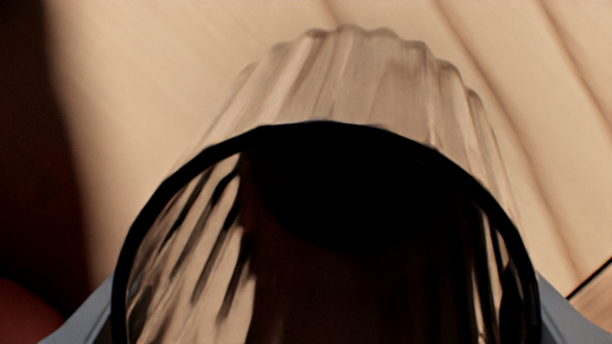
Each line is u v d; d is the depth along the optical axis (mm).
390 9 258
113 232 280
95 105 270
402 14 258
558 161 265
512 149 266
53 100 271
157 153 273
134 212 278
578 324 171
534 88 261
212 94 267
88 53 267
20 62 269
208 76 266
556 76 260
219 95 267
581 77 259
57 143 274
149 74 267
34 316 269
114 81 268
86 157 274
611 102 260
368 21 260
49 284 285
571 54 258
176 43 265
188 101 268
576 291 277
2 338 245
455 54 260
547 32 257
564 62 259
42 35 266
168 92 268
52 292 286
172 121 270
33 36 267
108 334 181
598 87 260
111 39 265
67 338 171
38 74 269
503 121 264
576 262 272
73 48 267
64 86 270
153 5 262
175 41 264
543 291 185
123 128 272
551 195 268
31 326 262
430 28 259
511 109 263
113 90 269
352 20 260
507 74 261
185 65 266
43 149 275
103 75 268
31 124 273
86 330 174
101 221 279
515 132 264
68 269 284
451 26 258
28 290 282
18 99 272
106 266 282
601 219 269
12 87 271
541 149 265
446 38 259
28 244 282
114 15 264
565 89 260
